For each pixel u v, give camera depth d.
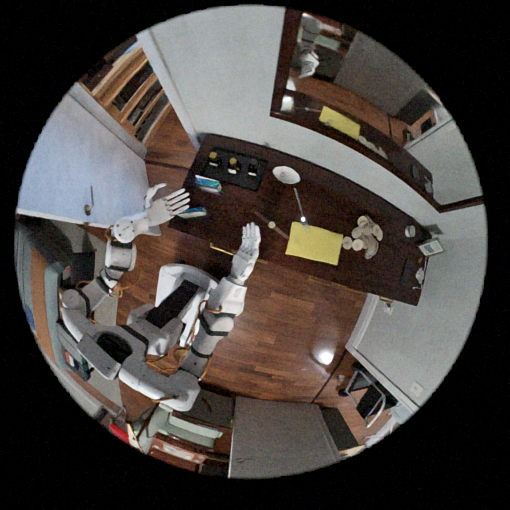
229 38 0.257
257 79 0.425
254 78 0.423
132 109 1.136
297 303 1.675
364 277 0.828
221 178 0.835
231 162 0.751
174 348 1.650
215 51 0.314
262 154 0.844
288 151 0.847
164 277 1.300
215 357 1.651
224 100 0.576
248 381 1.642
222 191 0.813
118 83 0.778
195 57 0.341
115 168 1.068
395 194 0.753
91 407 1.296
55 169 0.434
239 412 1.328
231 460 0.628
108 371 0.273
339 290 1.681
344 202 0.839
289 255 0.830
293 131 0.670
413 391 0.522
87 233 1.682
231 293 0.587
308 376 1.646
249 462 0.627
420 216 0.781
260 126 0.708
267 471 0.526
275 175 0.820
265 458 0.687
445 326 0.564
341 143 0.580
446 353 0.447
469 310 0.404
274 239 0.832
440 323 0.622
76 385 1.498
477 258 0.434
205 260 1.684
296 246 0.825
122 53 0.632
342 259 0.830
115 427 1.007
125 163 1.246
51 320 1.050
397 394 0.636
